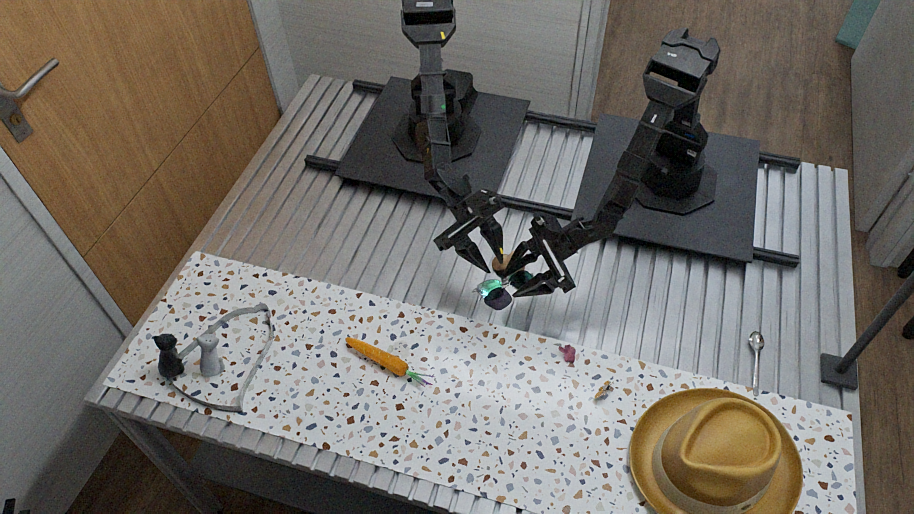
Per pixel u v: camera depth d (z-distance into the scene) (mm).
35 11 1440
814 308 1389
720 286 1428
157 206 1952
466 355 1338
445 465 1204
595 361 1324
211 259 1501
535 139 1733
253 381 1315
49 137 1545
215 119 2119
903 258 2290
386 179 1605
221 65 2086
